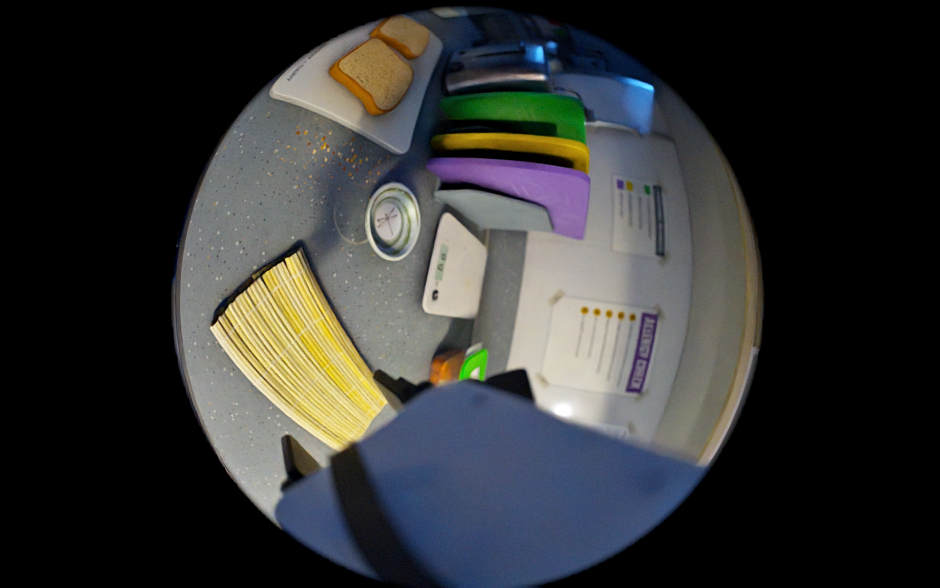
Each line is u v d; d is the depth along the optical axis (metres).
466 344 0.590
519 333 0.597
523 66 0.237
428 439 0.058
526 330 0.590
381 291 0.304
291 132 0.137
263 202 0.140
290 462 0.070
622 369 0.487
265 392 0.153
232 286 0.127
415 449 0.055
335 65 0.116
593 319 0.522
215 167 0.073
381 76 0.175
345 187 0.220
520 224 0.466
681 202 0.412
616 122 0.471
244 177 0.112
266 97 0.081
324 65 0.111
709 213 0.289
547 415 0.055
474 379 0.109
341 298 0.246
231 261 0.123
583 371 0.527
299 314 0.191
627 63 1.022
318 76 0.116
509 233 0.586
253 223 0.136
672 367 0.429
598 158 0.508
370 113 0.201
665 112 0.346
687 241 0.414
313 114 0.149
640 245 0.473
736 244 0.190
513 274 0.581
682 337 0.421
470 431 0.057
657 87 0.284
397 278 0.329
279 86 0.082
